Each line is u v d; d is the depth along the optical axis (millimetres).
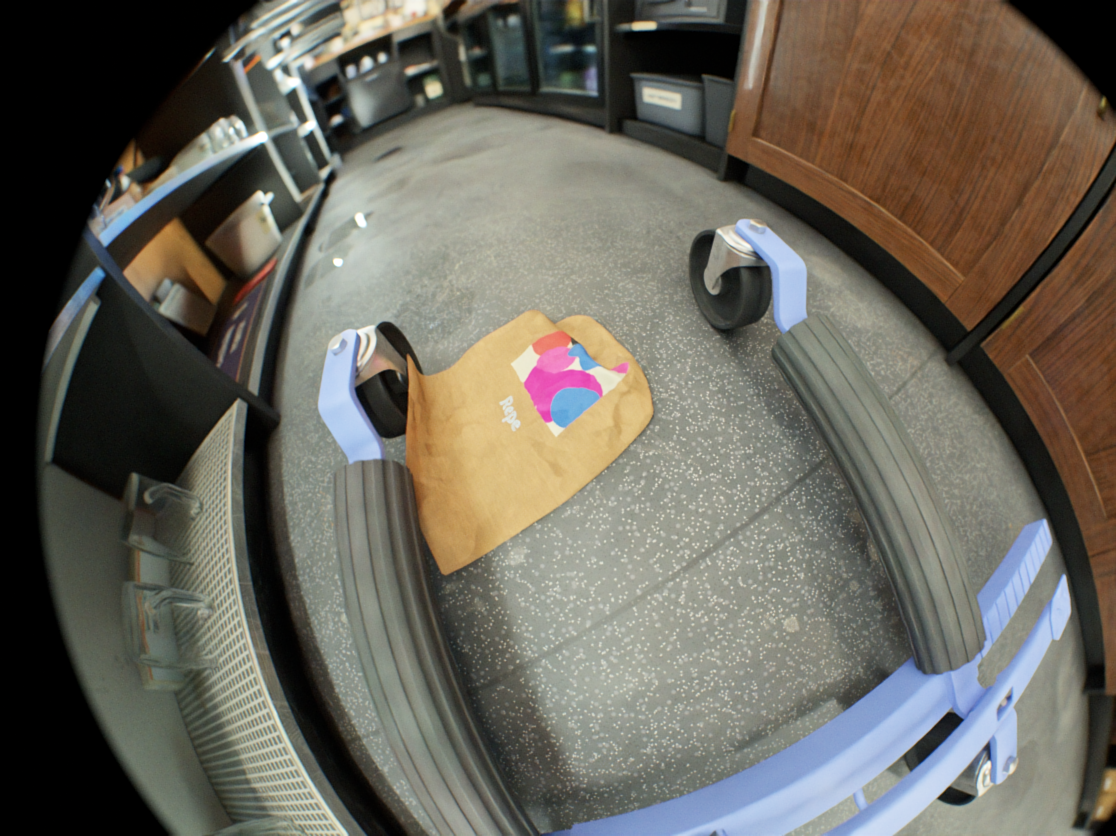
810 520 308
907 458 199
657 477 322
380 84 905
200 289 322
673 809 161
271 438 330
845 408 225
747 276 292
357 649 146
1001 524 302
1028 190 114
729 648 264
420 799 110
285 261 417
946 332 402
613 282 424
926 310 417
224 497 194
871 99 208
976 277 268
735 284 326
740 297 329
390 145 1027
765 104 350
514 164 633
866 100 216
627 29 367
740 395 359
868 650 256
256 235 363
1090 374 150
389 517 191
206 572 159
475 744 151
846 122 273
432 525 279
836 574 287
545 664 256
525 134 774
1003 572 216
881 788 187
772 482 322
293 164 518
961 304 316
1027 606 250
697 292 396
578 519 305
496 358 353
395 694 136
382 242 506
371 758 194
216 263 370
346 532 170
